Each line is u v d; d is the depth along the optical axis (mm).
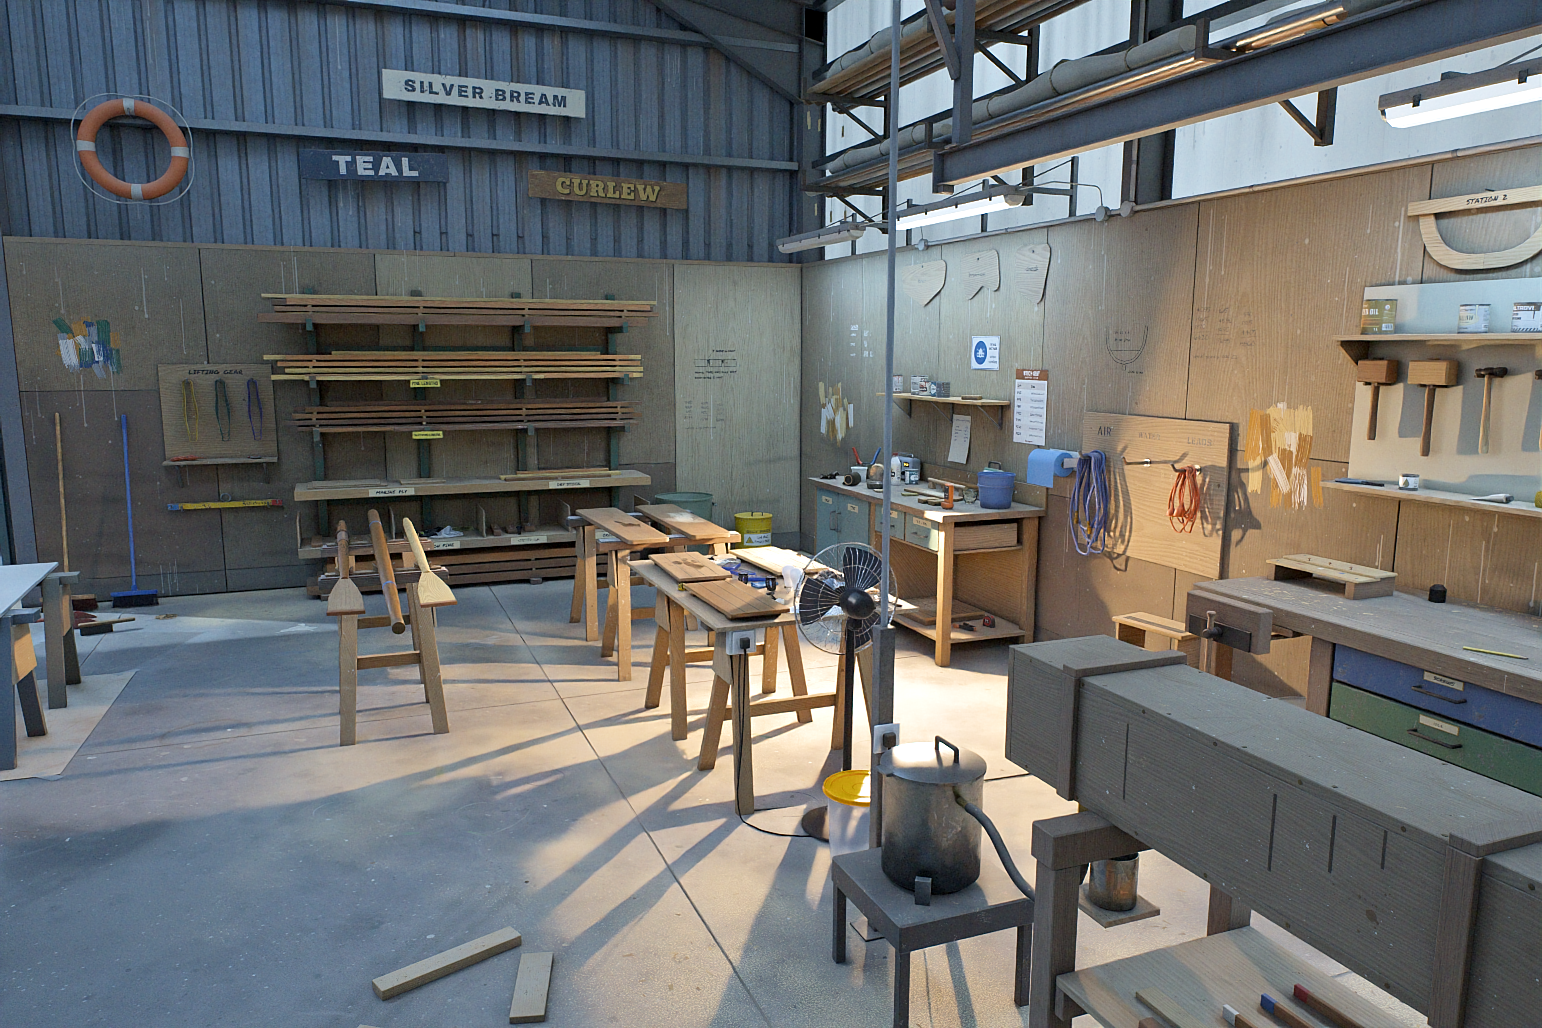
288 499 7719
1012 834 3900
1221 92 3456
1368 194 4047
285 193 7621
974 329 6586
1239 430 4693
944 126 6143
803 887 3513
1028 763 2260
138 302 7187
